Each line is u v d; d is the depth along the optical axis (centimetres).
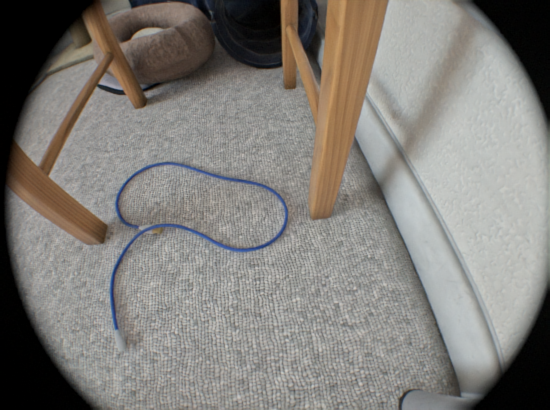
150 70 50.7
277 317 30.1
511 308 19.0
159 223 37.8
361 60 16.5
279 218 37.6
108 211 39.3
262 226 37.0
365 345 28.0
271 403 25.1
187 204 39.6
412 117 30.5
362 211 37.9
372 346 27.9
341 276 32.6
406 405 22.5
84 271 33.7
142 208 39.4
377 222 36.8
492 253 21.1
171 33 48.0
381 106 37.8
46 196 25.7
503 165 18.7
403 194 33.4
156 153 46.1
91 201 40.6
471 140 21.8
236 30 62.4
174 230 37.1
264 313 30.4
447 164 25.8
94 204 40.2
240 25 67.4
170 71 52.4
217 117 51.1
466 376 23.4
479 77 19.1
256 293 31.8
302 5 60.4
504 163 18.5
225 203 39.4
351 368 26.8
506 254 19.5
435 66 24.4
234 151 45.6
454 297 25.3
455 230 26.1
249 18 77.1
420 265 31.6
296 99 53.5
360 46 15.6
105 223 37.1
